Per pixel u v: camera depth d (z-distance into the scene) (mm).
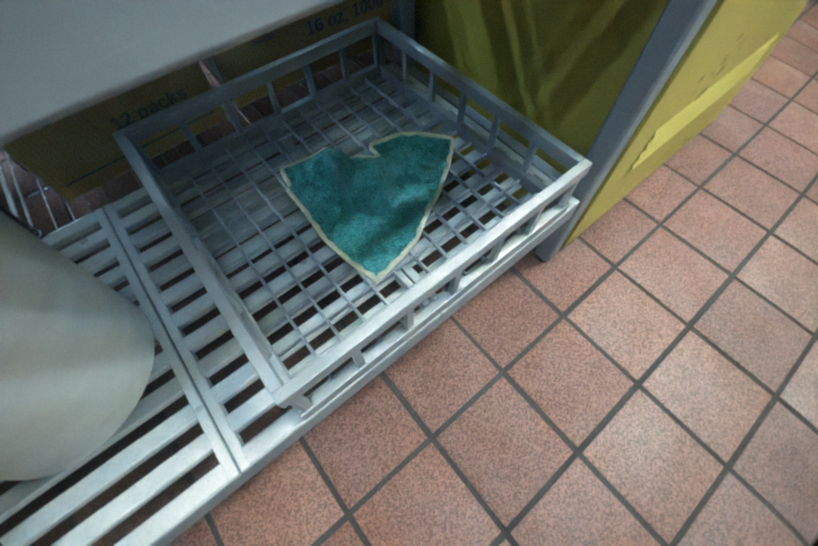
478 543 513
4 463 315
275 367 413
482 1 552
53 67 83
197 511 375
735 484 543
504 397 607
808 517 517
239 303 452
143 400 419
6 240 285
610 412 596
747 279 707
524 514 531
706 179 834
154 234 531
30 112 86
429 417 593
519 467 557
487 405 601
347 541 515
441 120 623
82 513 533
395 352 451
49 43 80
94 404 362
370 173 496
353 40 612
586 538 514
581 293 697
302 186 529
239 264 492
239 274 497
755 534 511
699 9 322
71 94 89
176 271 502
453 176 563
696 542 509
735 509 527
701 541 510
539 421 589
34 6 74
